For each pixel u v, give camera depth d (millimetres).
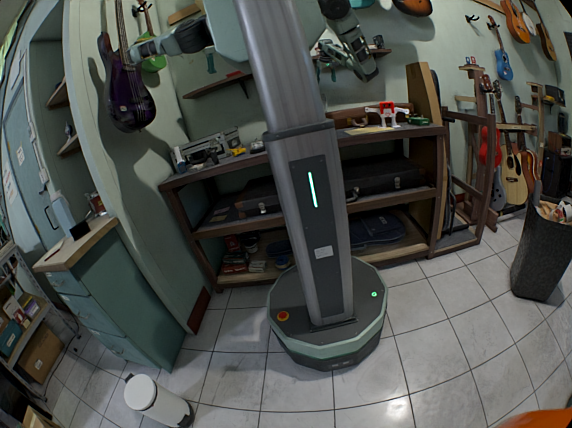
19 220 895
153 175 1026
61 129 744
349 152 1428
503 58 764
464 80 1024
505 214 1061
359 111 1056
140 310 834
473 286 850
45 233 889
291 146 438
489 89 709
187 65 1189
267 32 337
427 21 861
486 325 632
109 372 853
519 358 382
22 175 685
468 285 872
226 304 1290
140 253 856
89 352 985
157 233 1001
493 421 245
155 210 1012
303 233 534
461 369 537
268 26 330
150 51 534
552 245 406
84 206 938
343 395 661
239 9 311
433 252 1121
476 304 754
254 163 952
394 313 933
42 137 613
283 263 1289
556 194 882
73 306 666
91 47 511
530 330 437
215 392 771
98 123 651
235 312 1216
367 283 845
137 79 733
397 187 1021
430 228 1072
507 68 758
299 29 338
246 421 631
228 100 1312
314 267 582
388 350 775
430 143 966
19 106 465
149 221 955
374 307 731
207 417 653
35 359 643
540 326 402
